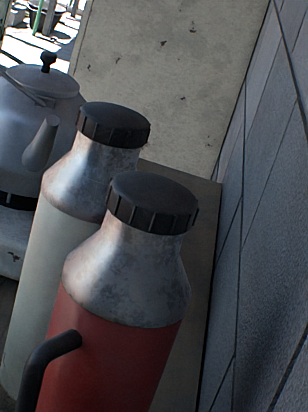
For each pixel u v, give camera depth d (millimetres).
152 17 1703
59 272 635
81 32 1740
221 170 1598
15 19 5803
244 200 1005
